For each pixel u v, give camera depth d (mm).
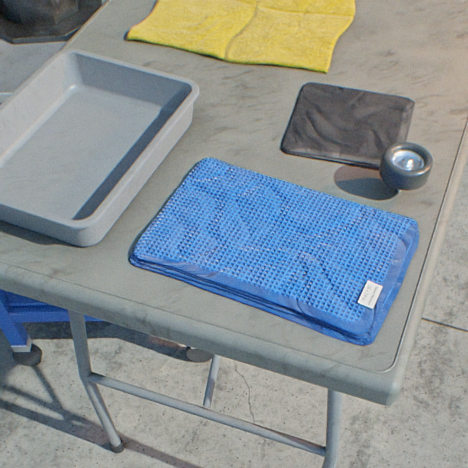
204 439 1387
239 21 876
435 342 1538
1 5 939
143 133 747
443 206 695
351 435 1399
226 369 1485
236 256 636
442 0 923
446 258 1684
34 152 725
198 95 792
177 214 668
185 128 743
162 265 632
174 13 883
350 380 582
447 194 705
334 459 1030
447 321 1572
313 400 1445
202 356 1468
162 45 849
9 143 720
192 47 840
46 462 1351
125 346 1515
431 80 818
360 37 868
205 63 829
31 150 727
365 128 757
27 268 635
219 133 754
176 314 609
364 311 603
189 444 1380
